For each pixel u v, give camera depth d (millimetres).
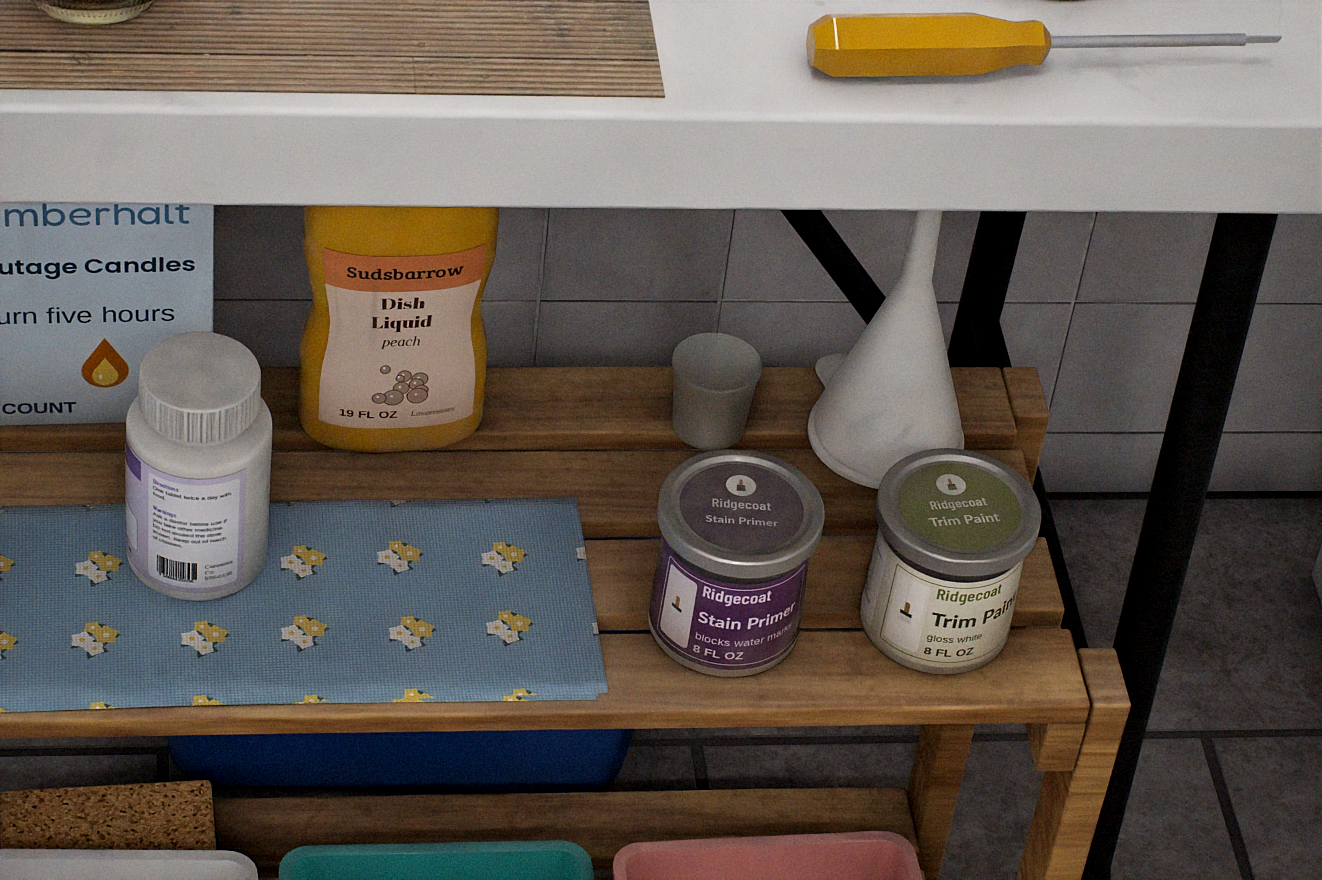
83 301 1476
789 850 1704
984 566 1415
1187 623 2071
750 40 1222
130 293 1476
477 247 1458
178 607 1446
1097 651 1484
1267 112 1221
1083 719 1465
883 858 1718
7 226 1441
